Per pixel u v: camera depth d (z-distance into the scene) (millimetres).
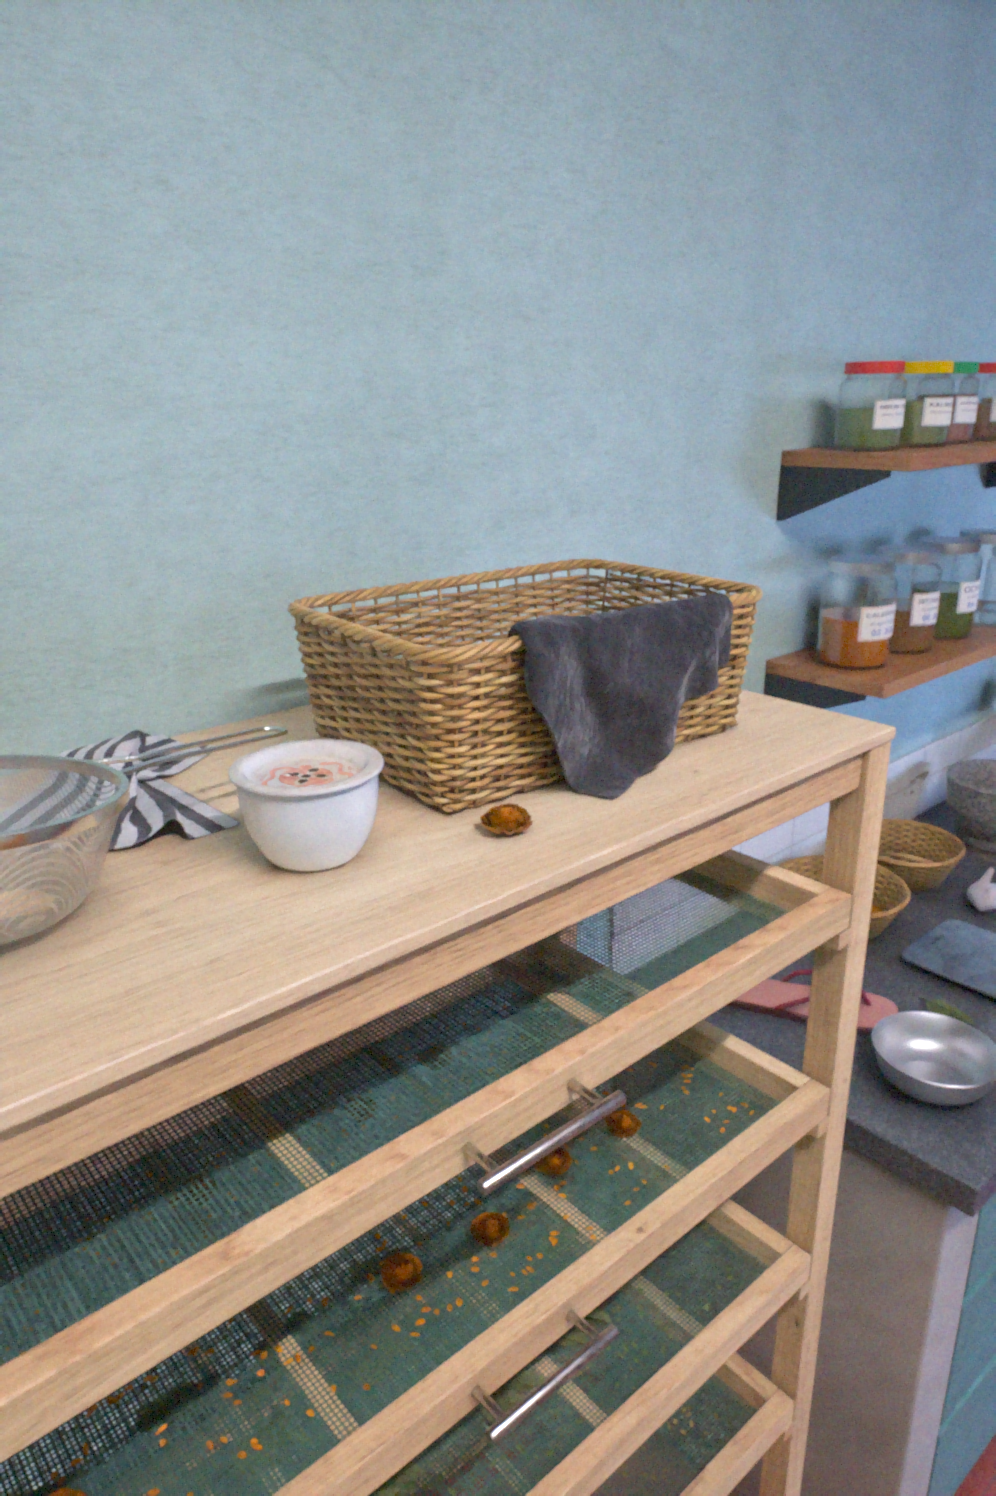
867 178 1407
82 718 866
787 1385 1162
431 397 1020
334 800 615
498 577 966
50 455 797
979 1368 1391
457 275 1004
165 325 831
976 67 1516
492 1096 672
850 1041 1008
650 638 767
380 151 918
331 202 899
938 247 1569
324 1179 644
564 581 1023
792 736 881
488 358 1055
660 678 764
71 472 811
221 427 883
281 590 962
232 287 859
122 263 797
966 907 1661
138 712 898
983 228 1644
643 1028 754
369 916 590
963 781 1836
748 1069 1056
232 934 573
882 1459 1290
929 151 1489
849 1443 1328
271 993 516
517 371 1084
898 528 1702
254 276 870
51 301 771
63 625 836
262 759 669
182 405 856
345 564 1001
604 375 1169
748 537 1430
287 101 851
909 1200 1161
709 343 1275
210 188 828
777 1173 1312
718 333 1282
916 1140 1150
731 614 819
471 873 640
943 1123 1176
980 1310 1319
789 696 1514
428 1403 698
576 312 1118
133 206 792
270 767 668
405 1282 823
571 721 731
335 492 974
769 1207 1338
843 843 929
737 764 818
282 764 673
